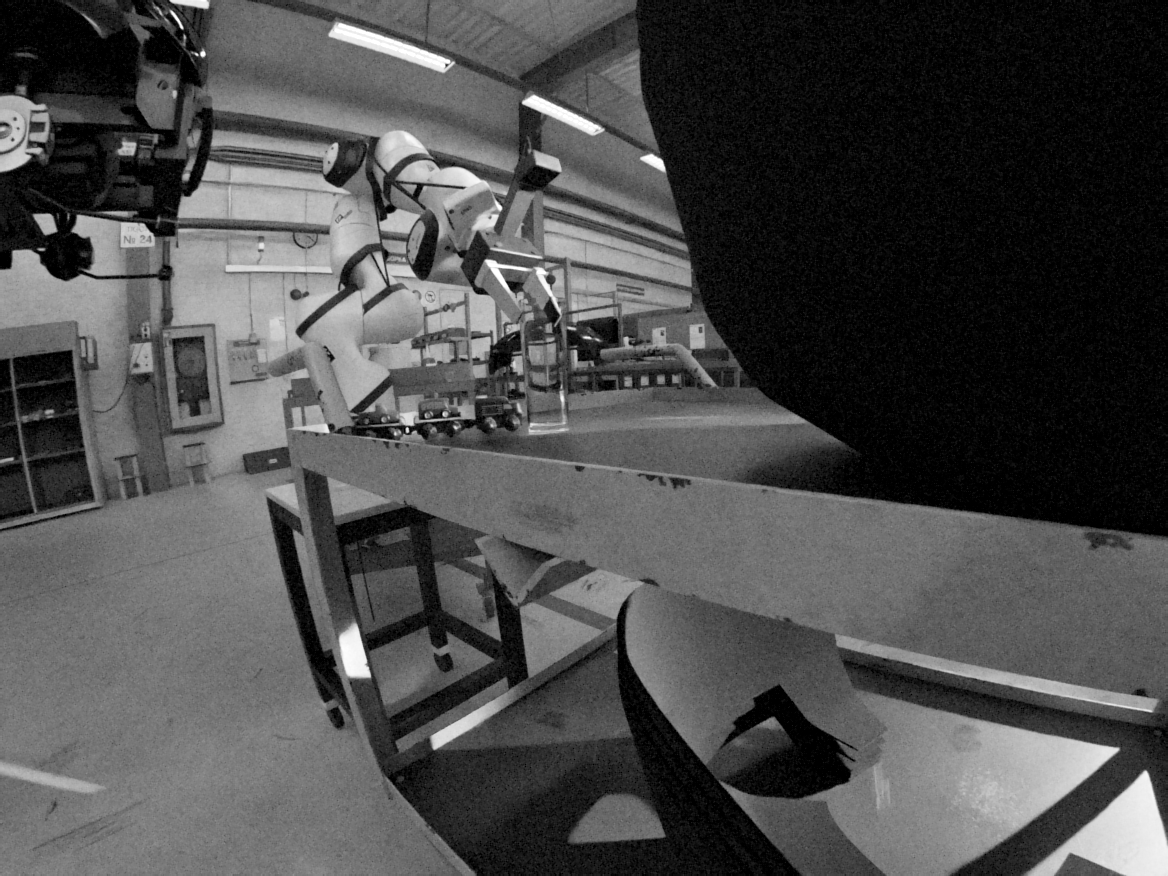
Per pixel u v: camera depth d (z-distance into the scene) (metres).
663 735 0.329
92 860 0.461
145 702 0.954
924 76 0.105
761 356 0.262
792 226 0.182
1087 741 0.530
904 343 0.163
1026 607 0.100
